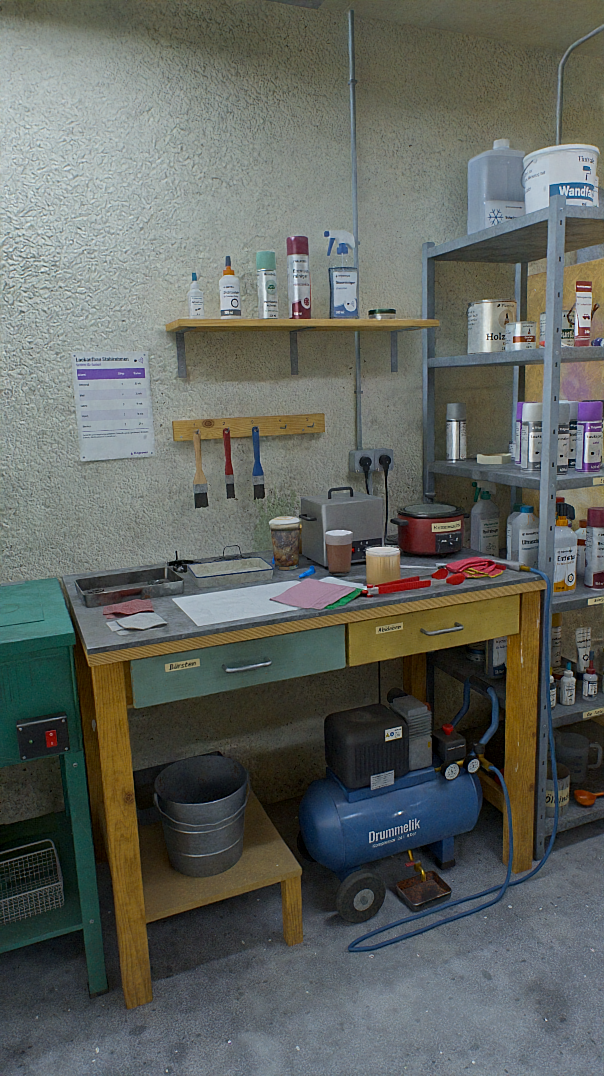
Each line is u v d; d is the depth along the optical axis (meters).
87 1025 1.603
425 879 1.949
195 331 2.068
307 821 1.924
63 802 2.159
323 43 2.083
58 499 2.009
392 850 1.930
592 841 2.178
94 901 1.637
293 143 2.097
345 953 1.781
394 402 2.368
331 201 2.169
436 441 2.454
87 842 1.607
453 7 2.085
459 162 2.313
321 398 2.261
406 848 1.958
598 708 2.091
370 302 2.274
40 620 1.586
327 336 2.238
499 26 2.207
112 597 1.738
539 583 1.872
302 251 2.038
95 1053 1.534
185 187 2.001
